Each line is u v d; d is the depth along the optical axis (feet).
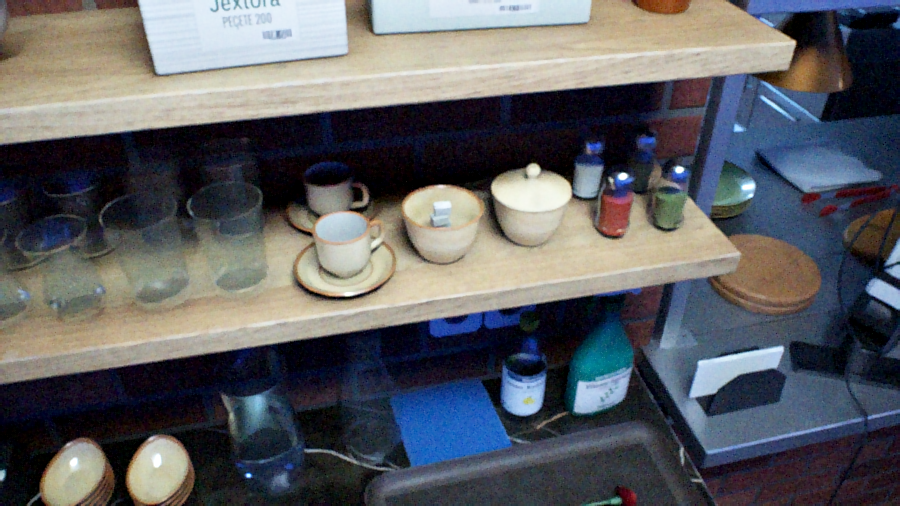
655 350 3.988
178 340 2.265
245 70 1.917
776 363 3.688
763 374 3.504
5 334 2.252
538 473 3.380
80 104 1.758
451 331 3.394
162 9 1.782
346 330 2.407
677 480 3.337
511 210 2.516
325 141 2.827
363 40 2.106
